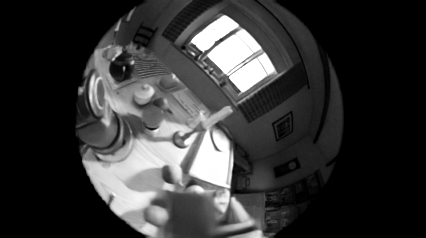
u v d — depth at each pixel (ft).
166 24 1.157
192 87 3.166
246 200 2.376
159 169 0.571
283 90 1.810
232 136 2.030
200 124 0.700
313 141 1.547
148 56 1.007
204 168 0.994
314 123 1.549
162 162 0.648
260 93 2.258
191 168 0.773
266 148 4.355
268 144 4.076
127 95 0.578
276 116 2.863
